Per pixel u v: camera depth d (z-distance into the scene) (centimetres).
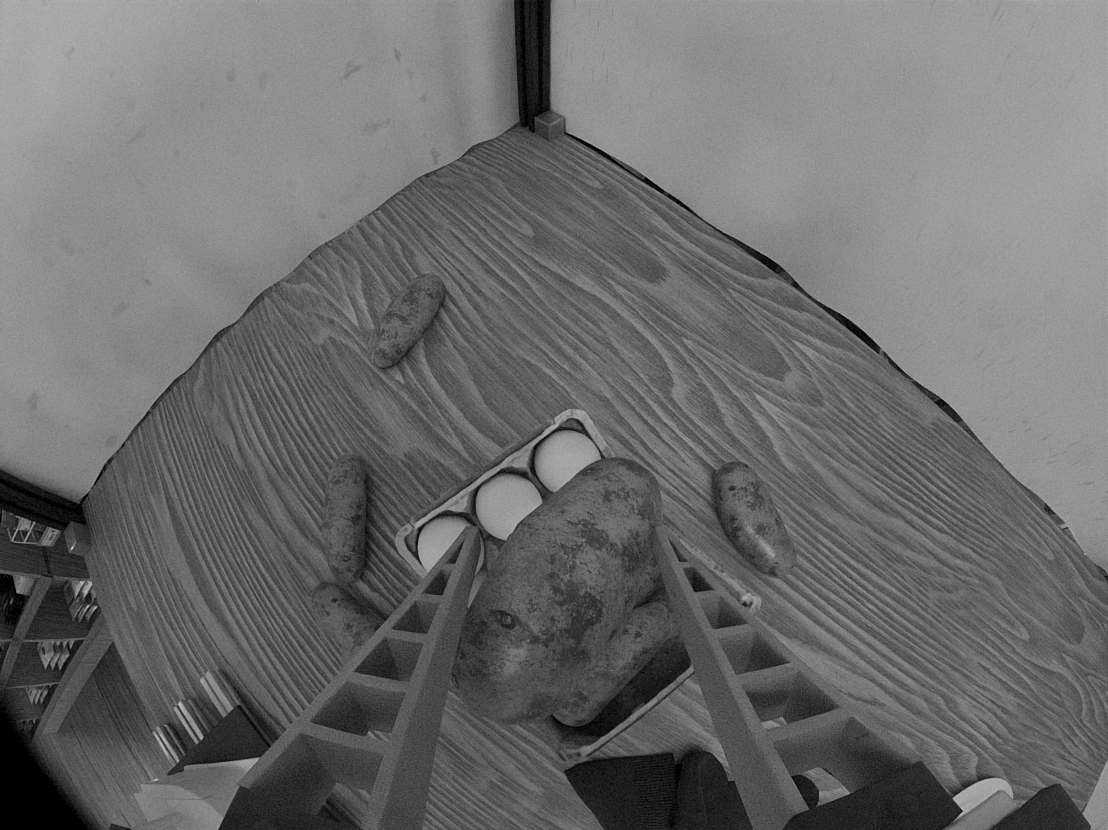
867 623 29.2
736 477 31.8
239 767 12.9
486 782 20.1
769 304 44.3
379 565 27.8
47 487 15.6
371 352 33.9
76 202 14.1
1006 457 36.8
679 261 45.6
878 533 33.4
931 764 21.2
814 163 35.9
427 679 5.6
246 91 23.9
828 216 38.3
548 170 50.6
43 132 8.6
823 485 35.3
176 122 19.6
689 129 42.1
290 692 20.3
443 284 39.0
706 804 20.2
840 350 42.6
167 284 26.4
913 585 30.9
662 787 20.4
